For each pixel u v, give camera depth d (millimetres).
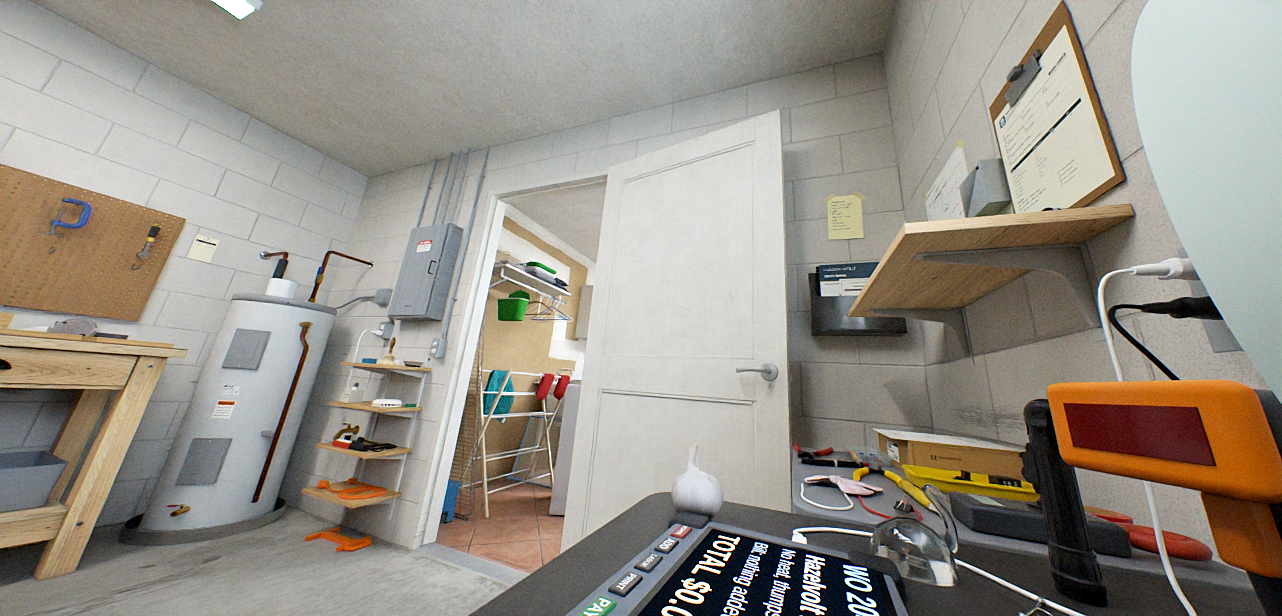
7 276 1522
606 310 1616
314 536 1755
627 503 1316
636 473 1330
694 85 1808
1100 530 356
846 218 1416
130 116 1840
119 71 1813
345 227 2732
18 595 1203
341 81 1942
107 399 1692
